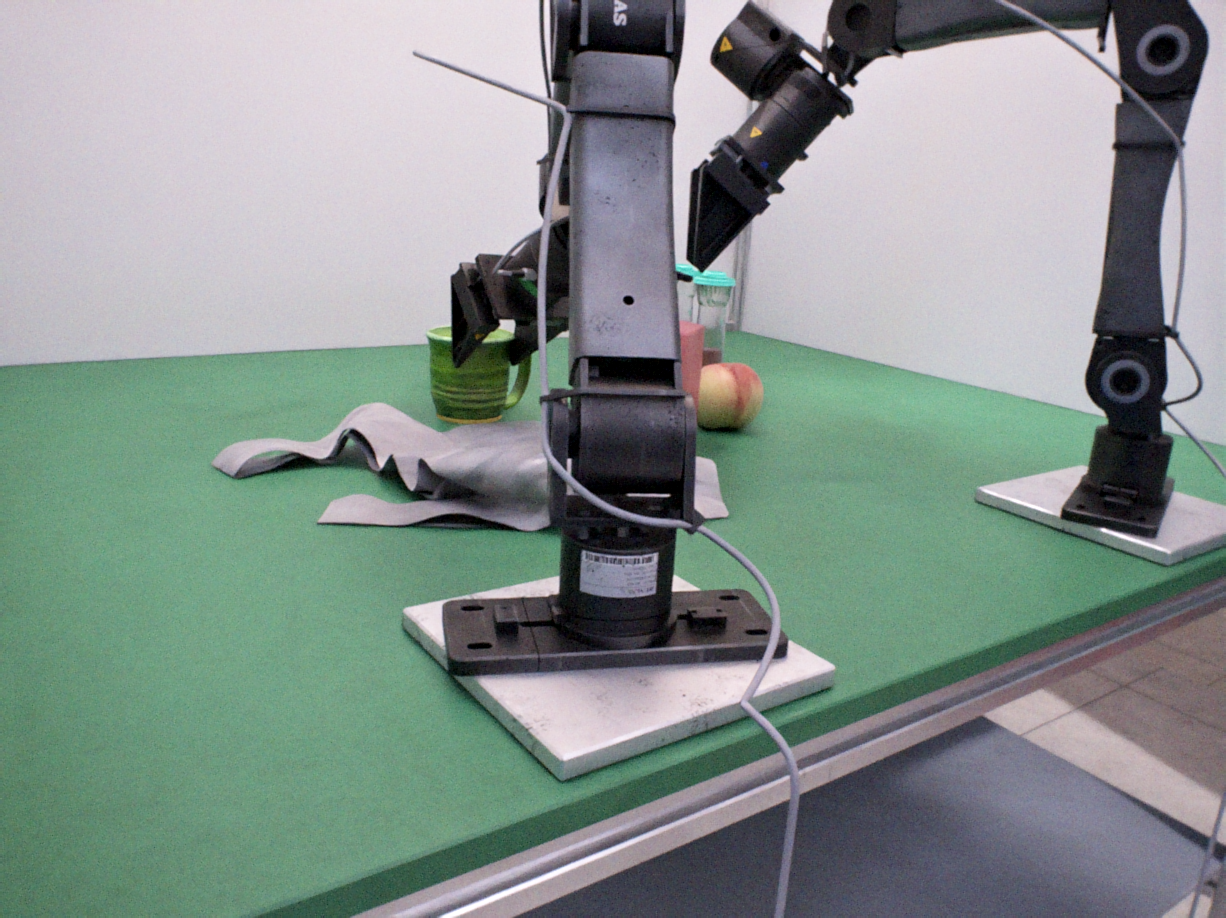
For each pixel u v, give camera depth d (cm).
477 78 59.5
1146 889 113.2
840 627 62.1
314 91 132.7
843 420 118.8
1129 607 71.2
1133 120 78.5
